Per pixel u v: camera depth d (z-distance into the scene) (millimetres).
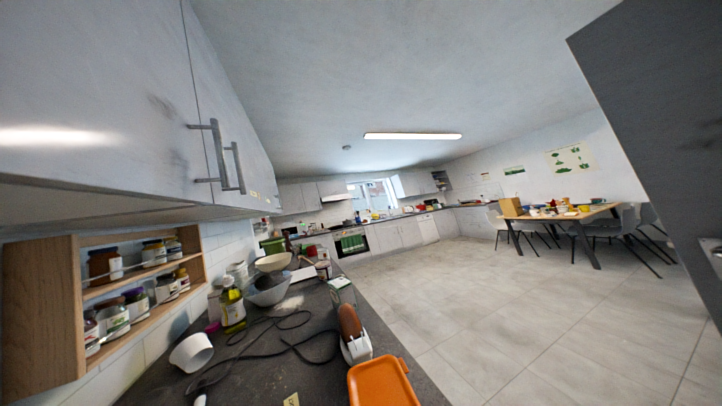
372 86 1068
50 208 161
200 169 277
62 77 118
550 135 2474
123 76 169
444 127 1924
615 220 1997
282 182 3171
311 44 742
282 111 1176
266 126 1332
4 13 97
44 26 114
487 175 3370
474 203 3247
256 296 596
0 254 258
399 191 3785
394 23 709
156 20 250
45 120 104
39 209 158
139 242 480
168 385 366
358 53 822
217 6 566
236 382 348
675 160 449
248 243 1419
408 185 3736
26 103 98
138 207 222
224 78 581
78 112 123
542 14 771
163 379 384
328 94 1078
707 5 382
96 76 142
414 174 3863
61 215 198
